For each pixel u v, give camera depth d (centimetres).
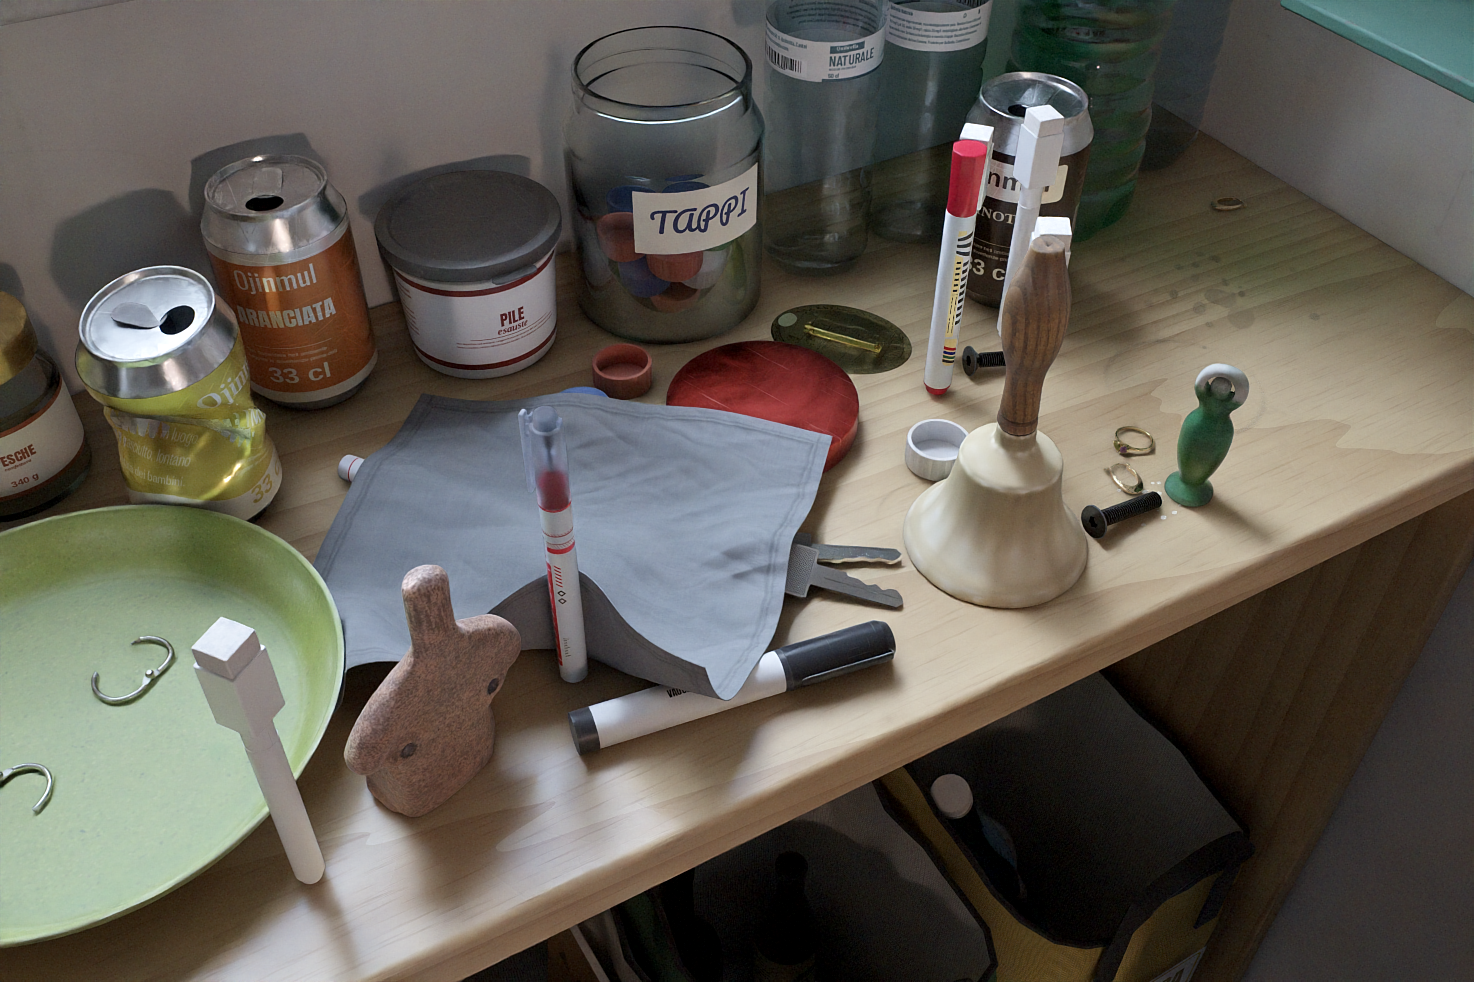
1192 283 76.4
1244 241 79.6
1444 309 74.7
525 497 62.4
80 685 54.2
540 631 54.6
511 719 53.7
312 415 67.4
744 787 51.5
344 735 53.1
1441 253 76.8
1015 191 68.6
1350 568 86.5
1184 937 103.9
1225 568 60.1
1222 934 112.6
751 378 67.2
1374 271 77.4
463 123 70.5
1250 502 63.2
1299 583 91.0
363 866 48.9
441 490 61.5
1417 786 91.9
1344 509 62.9
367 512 61.1
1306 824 98.5
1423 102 74.7
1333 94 79.7
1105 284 76.3
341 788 51.3
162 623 56.6
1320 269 77.5
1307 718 94.7
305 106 65.7
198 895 48.0
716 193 66.0
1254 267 77.6
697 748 52.8
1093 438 66.5
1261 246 79.2
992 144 63.2
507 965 115.0
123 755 51.8
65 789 50.6
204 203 66.2
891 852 107.9
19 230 62.6
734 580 57.6
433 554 59.6
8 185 61.1
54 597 57.6
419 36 66.4
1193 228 80.6
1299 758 96.8
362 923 47.2
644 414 65.2
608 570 57.9
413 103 68.4
